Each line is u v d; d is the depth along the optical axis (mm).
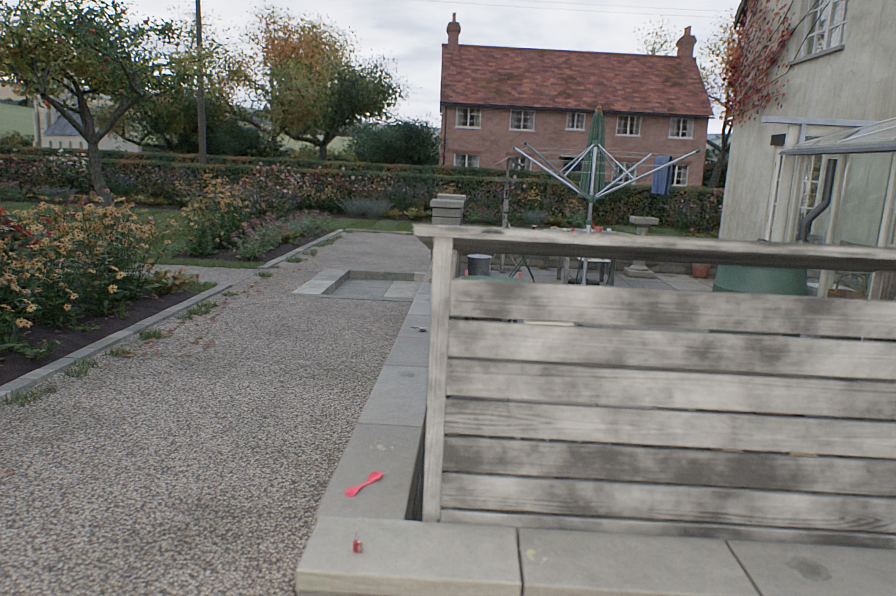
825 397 1703
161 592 2138
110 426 3398
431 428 1754
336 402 3883
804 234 3764
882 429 1715
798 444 1731
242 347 4904
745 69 9974
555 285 1666
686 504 1775
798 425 1720
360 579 1557
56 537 2412
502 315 1686
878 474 1740
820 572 1648
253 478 2922
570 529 1801
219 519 2581
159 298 6253
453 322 1694
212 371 4332
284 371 4400
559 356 1703
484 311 1685
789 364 1688
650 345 1689
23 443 3158
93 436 3271
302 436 3387
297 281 7623
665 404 1720
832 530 1809
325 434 3425
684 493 1769
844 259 1718
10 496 2678
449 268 1666
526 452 1759
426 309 4407
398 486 1982
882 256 1611
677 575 1608
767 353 1684
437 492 1791
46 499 2668
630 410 1726
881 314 1654
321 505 1853
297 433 3421
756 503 1768
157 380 4113
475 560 1629
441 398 1736
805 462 1740
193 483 2853
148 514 2593
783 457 1739
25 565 2243
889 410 1704
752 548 1741
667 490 1769
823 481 1749
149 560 2302
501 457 1765
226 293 6641
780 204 4348
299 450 3223
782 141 8830
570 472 1767
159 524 2527
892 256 1610
